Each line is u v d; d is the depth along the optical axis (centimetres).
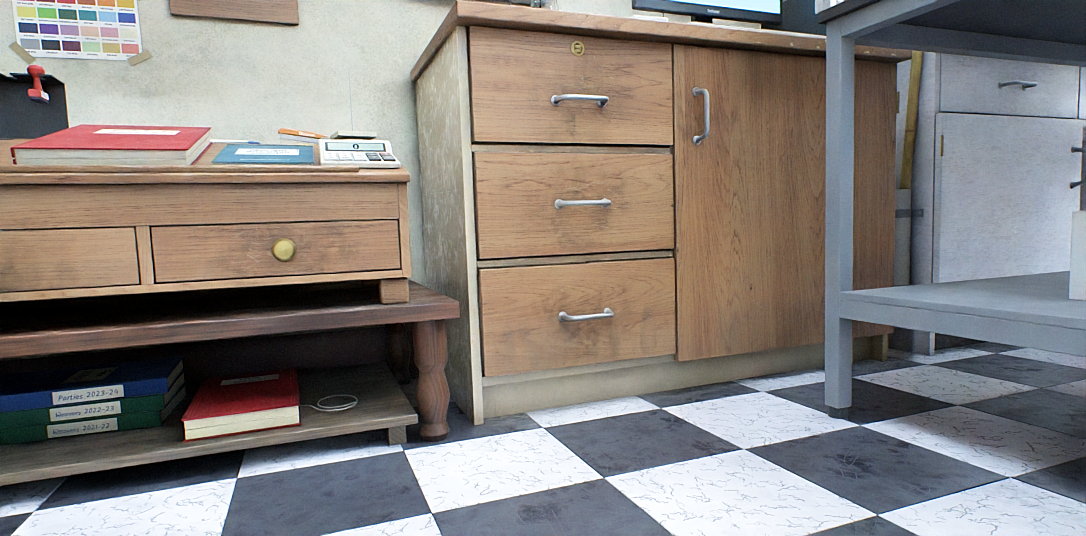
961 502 78.4
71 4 124.9
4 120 115.5
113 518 82.0
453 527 76.4
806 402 122.7
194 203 90.4
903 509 77.1
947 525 72.8
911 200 160.3
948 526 72.5
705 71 127.0
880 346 154.3
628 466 93.6
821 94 138.8
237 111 137.5
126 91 129.5
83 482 94.6
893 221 149.8
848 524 73.8
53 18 124.0
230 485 91.6
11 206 82.5
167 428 103.4
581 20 112.8
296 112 141.9
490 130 111.1
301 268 96.5
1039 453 93.2
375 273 100.7
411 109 151.5
